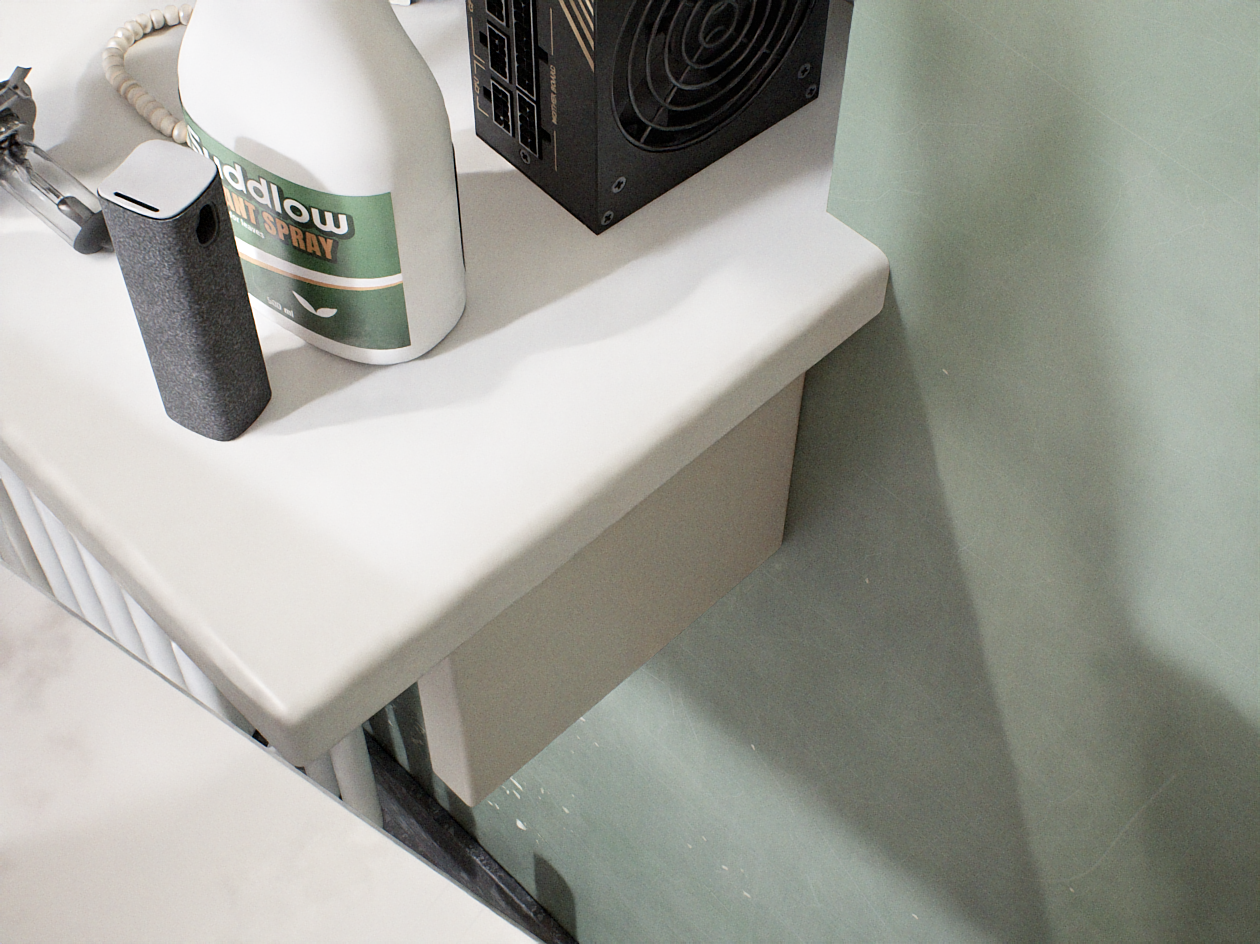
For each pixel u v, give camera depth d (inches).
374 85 17.86
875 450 24.82
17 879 15.32
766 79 22.66
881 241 21.99
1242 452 19.36
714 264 21.89
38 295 21.44
